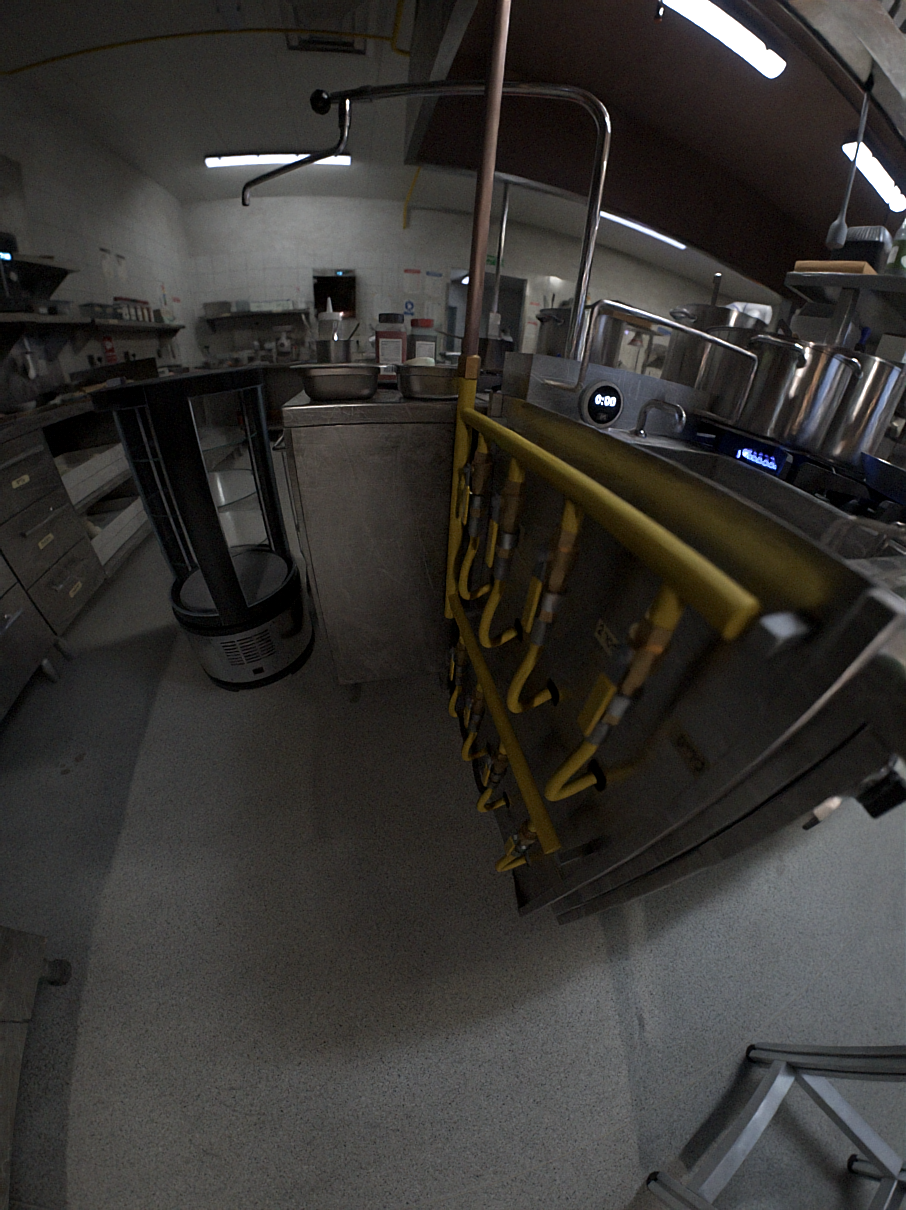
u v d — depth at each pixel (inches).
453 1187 10.60
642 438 20.95
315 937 23.98
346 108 16.66
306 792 34.61
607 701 10.45
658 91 33.98
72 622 49.13
